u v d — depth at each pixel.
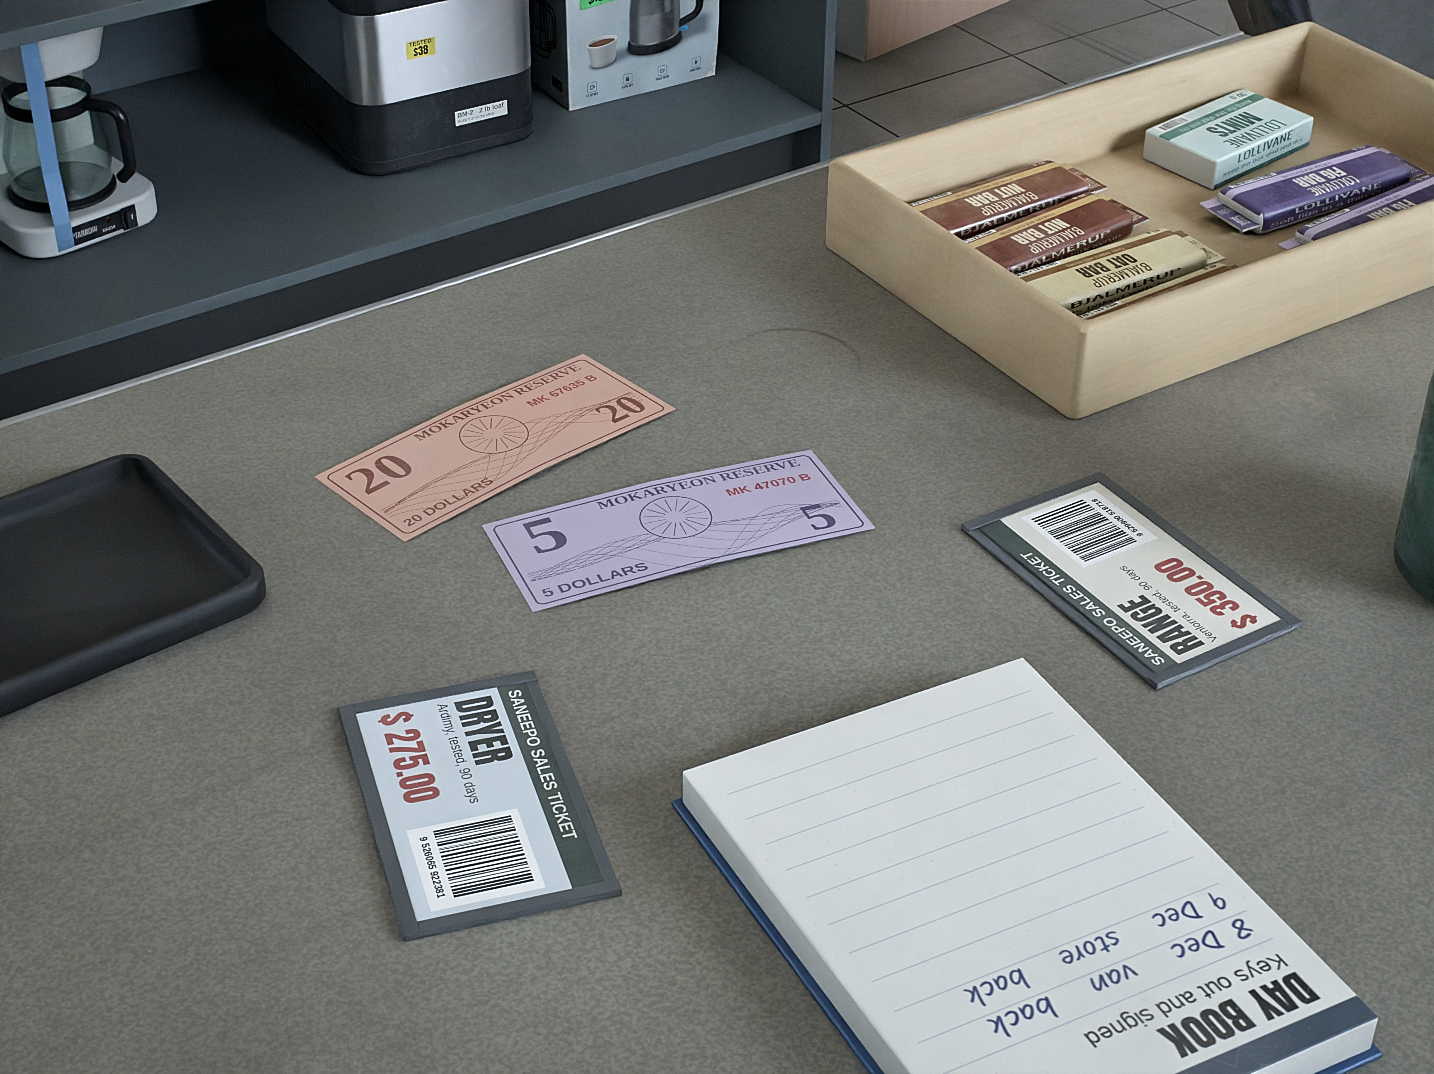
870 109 3.459
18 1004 0.767
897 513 1.005
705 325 1.133
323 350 1.109
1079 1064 0.729
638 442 1.048
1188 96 1.290
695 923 0.802
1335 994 0.755
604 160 3.048
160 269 2.794
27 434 1.046
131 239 2.854
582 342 1.118
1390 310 1.155
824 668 0.917
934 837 0.813
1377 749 0.882
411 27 2.898
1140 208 1.223
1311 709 0.901
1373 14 2.547
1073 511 1.004
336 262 2.824
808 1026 0.764
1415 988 0.782
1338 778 0.869
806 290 1.163
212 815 0.843
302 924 0.799
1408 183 1.219
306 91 3.068
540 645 0.927
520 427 1.052
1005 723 0.864
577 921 0.802
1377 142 1.291
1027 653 0.927
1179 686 0.912
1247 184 1.214
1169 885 0.795
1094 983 0.757
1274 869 0.828
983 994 0.753
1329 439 1.058
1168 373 1.087
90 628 0.925
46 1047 0.752
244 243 2.850
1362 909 0.812
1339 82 1.311
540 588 0.956
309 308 2.907
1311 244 1.105
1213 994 0.754
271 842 0.832
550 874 0.817
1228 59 1.293
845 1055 0.754
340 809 0.847
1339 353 1.120
